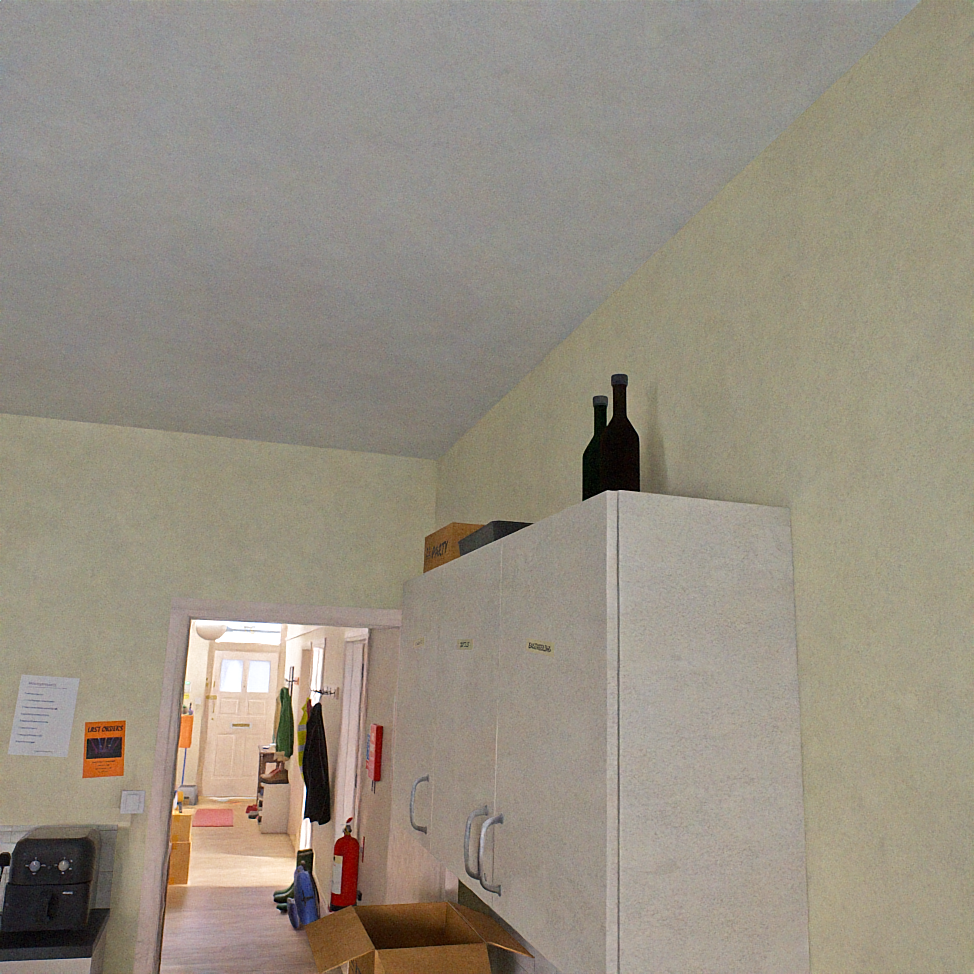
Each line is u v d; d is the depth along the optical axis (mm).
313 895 5830
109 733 3153
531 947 2162
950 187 1070
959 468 1018
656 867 1135
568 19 1209
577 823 1216
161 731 3197
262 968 4958
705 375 1620
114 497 3334
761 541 1297
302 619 3458
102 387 2920
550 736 1348
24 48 1289
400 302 2176
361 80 1350
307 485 3587
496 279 2032
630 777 1150
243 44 1275
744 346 1499
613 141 1488
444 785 1935
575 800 1231
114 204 1739
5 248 1936
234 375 2762
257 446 3555
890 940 1044
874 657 1124
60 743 3094
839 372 1247
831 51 1250
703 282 1660
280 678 12007
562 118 1430
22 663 3110
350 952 1949
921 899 1005
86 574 3243
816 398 1293
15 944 2585
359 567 3585
